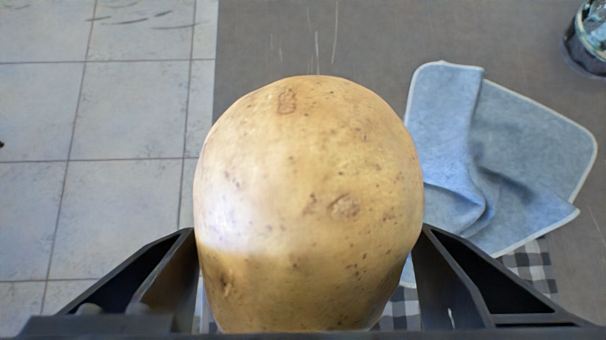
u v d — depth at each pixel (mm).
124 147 1284
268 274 89
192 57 1397
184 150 1285
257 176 85
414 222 98
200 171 100
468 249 105
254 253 87
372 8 374
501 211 309
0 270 1156
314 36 363
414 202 95
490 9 376
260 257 87
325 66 353
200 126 1311
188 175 1256
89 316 58
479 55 359
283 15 371
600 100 345
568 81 351
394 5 376
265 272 89
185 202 1227
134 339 51
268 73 350
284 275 88
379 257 92
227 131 94
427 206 297
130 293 105
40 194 1231
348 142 85
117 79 1365
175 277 102
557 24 371
